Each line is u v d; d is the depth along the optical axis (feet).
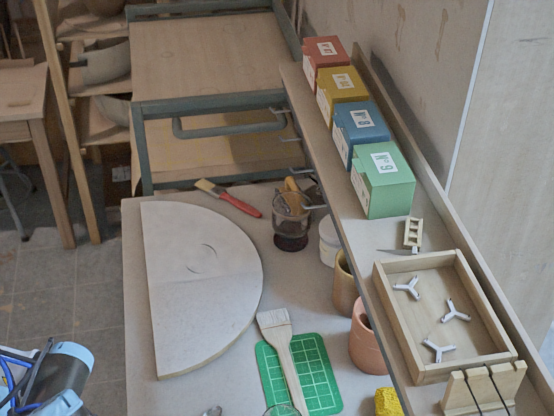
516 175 3.805
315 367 4.097
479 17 3.136
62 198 7.938
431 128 3.860
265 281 4.628
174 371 4.012
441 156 3.766
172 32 6.226
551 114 3.551
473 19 3.197
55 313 7.723
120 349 7.358
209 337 4.202
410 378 2.790
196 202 5.236
